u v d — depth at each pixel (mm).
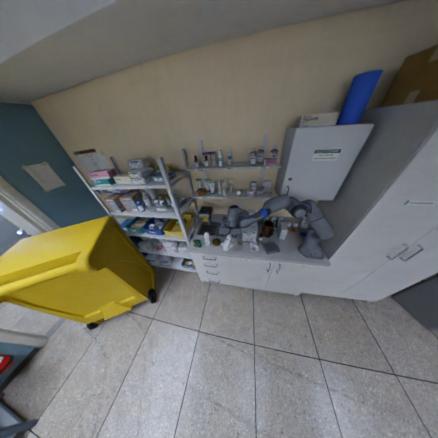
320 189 992
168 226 1564
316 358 1153
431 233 745
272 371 1119
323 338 1262
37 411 1011
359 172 824
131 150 1360
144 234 1595
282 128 986
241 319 1479
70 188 1607
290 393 1006
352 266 1083
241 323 1446
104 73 945
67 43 613
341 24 630
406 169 574
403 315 1323
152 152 1330
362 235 862
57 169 1471
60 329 1518
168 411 986
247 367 1156
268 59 768
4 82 832
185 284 1899
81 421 964
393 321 1295
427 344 1124
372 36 632
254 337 1333
